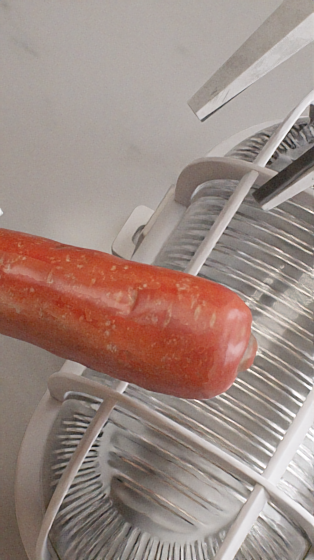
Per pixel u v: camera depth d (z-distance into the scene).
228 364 0.423
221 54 0.704
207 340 0.419
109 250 0.675
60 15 0.711
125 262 0.436
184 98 0.697
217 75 0.418
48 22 0.710
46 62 0.704
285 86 0.698
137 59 0.704
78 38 0.707
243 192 0.527
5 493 0.641
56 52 0.705
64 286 0.427
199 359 0.420
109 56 0.704
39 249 0.437
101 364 0.431
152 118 0.694
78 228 0.678
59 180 0.685
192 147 0.689
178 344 0.419
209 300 0.424
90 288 0.426
